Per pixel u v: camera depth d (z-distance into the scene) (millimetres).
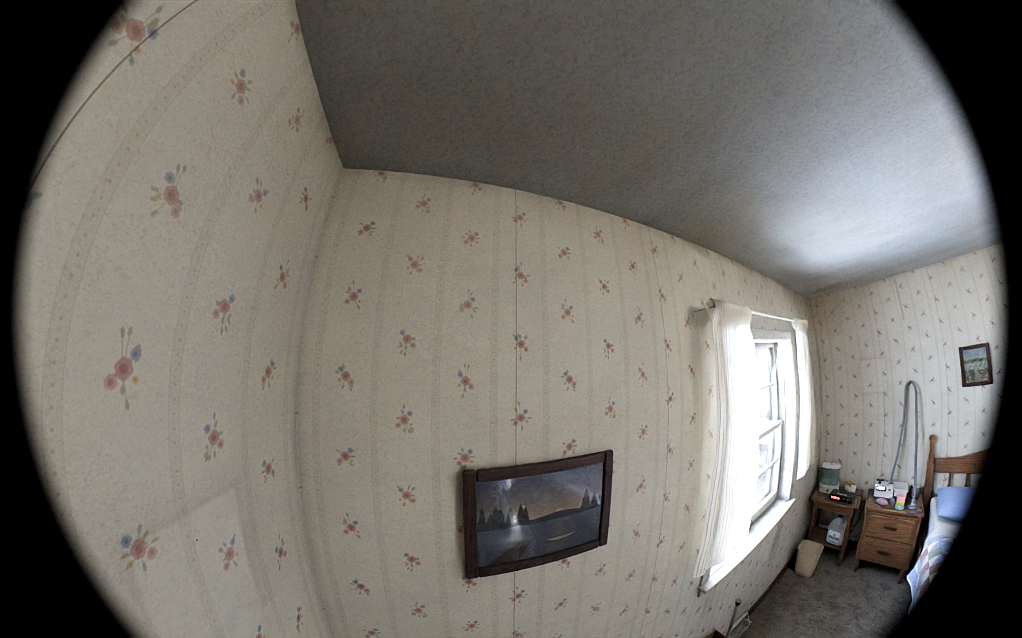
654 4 198
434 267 578
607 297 713
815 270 1011
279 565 241
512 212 674
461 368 551
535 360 607
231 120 167
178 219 137
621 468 618
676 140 459
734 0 147
